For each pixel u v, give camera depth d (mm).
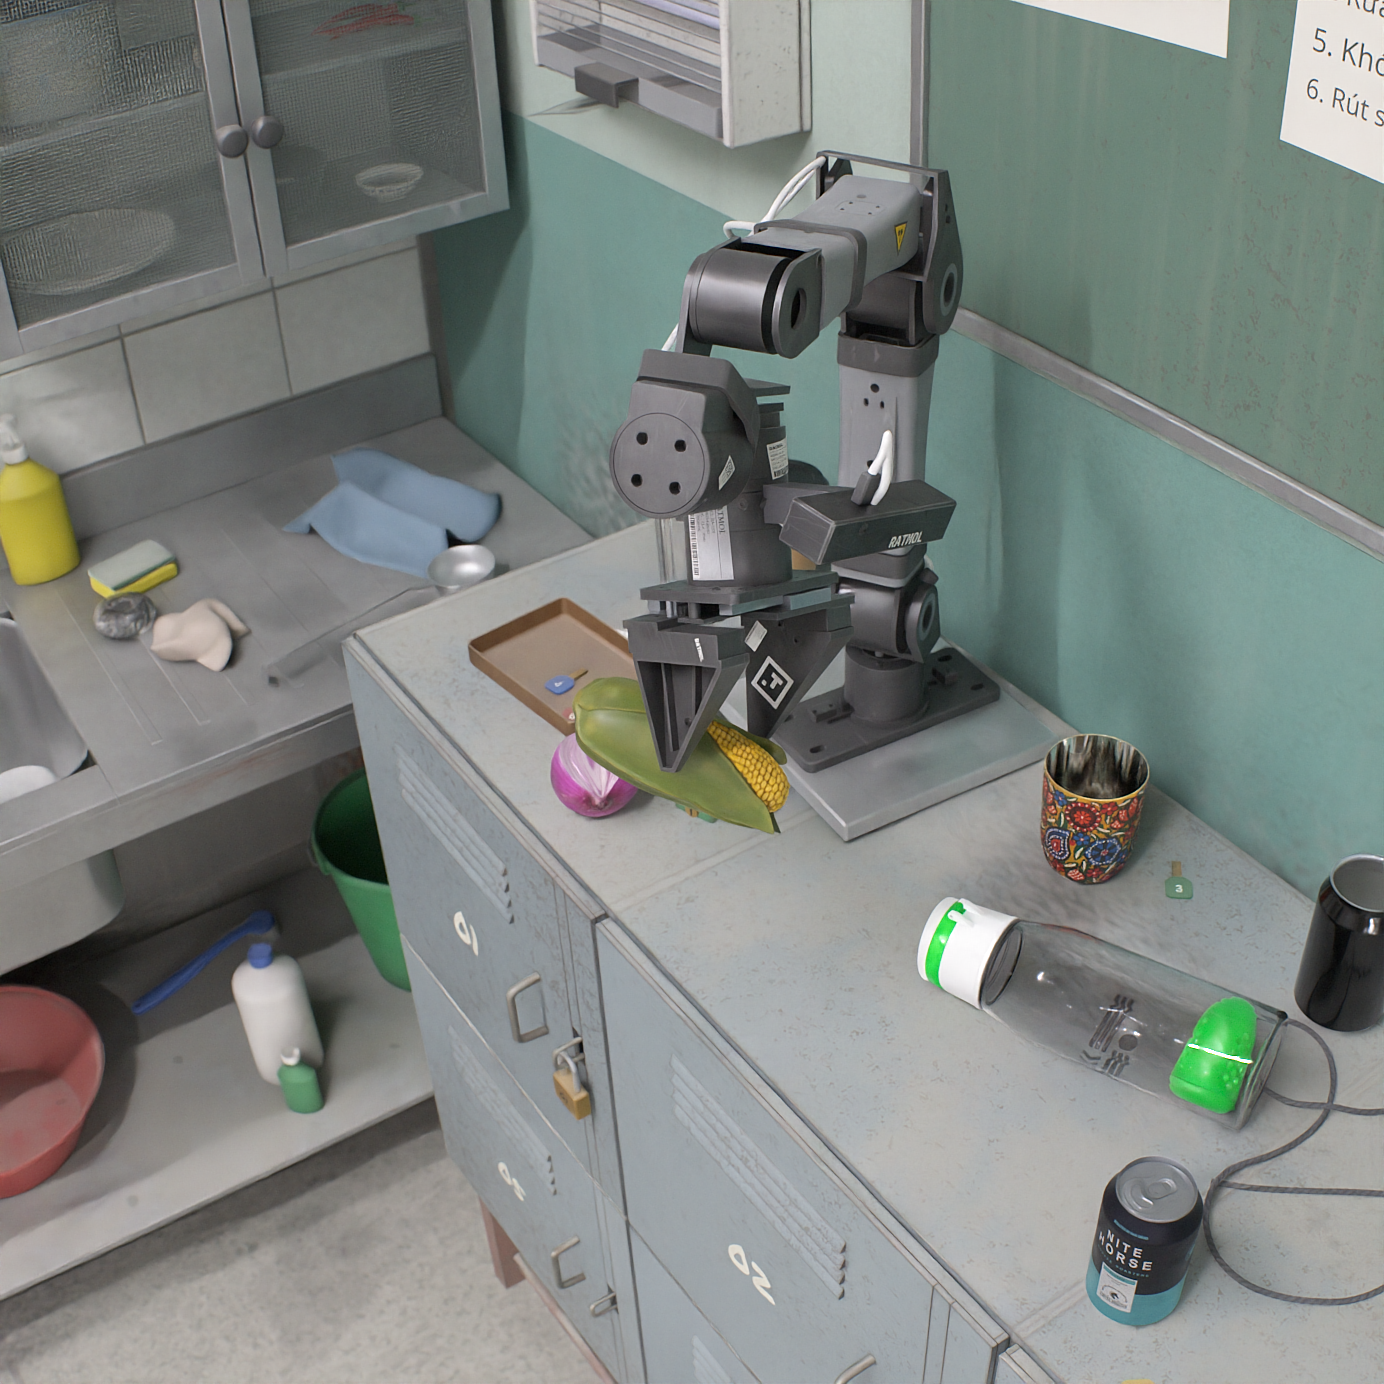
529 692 1461
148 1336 2106
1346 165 989
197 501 2181
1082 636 1398
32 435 2017
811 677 1062
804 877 1298
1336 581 1139
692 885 1296
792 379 1623
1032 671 1473
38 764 2088
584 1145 1512
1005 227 1278
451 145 1840
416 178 1913
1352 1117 1086
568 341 1992
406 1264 2200
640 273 1792
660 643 986
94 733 1793
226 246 1750
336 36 1780
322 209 1792
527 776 1406
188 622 1877
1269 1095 1102
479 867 1457
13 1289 1968
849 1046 1162
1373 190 980
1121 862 1259
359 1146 2362
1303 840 1258
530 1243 1835
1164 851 1304
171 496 2161
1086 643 1397
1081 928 1242
